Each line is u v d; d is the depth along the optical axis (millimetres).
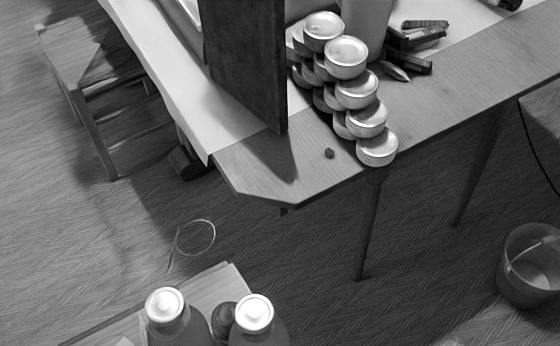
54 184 2103
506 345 1733
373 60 1410
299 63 1350
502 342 1738
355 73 1155
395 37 1383
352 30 1328
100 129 2252
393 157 1219
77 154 2182
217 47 1252
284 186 1205
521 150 2158
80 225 2001
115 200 2058
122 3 1561
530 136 2197
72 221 2010
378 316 1792
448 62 1410
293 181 1212
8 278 1888
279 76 1129
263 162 1243
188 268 1898
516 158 2137
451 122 1299
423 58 1420
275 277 1874
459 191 2056
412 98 1343
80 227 1996
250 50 1143
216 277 1043
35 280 1882
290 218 2003
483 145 1611
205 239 1960
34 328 1788
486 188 2062
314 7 1453
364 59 1140
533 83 1365
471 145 2176
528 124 2231
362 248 1669
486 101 1334
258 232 1973
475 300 1817
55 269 1904
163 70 1409
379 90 1360
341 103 1187
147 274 1888
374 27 1309
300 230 1975
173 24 1508
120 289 1859
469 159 2138
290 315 1798
